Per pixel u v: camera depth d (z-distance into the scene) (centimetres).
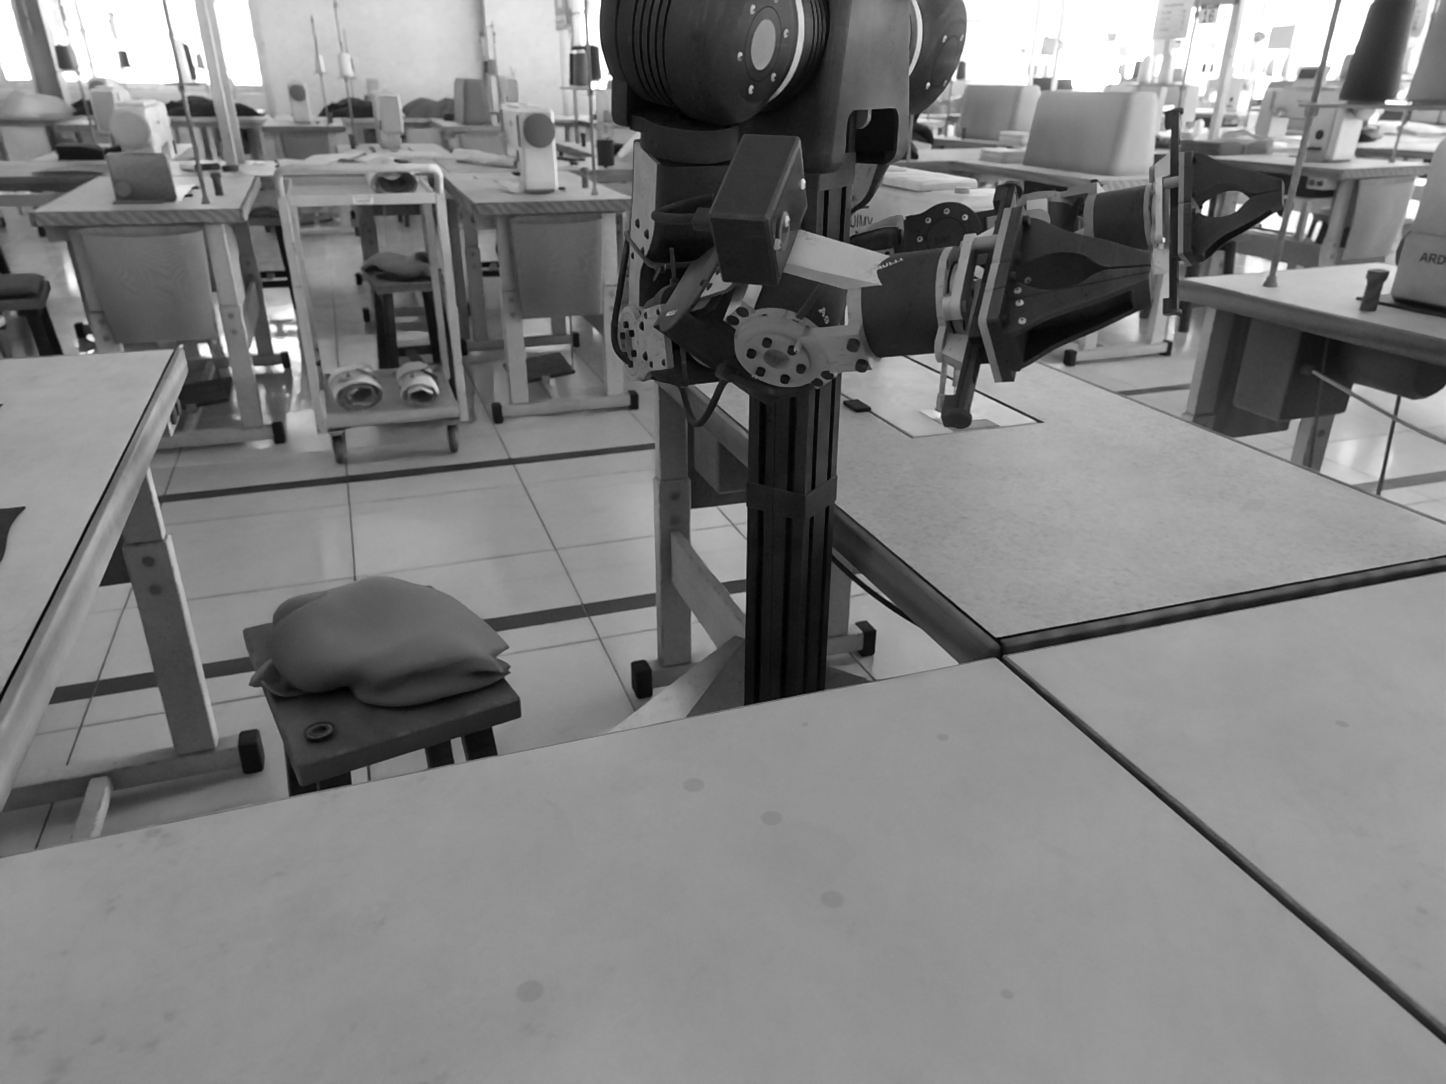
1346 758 66.3
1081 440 122.9
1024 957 51.2
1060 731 68.6
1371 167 492.6
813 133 74.5
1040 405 135.7
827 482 94.3
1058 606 84.6
